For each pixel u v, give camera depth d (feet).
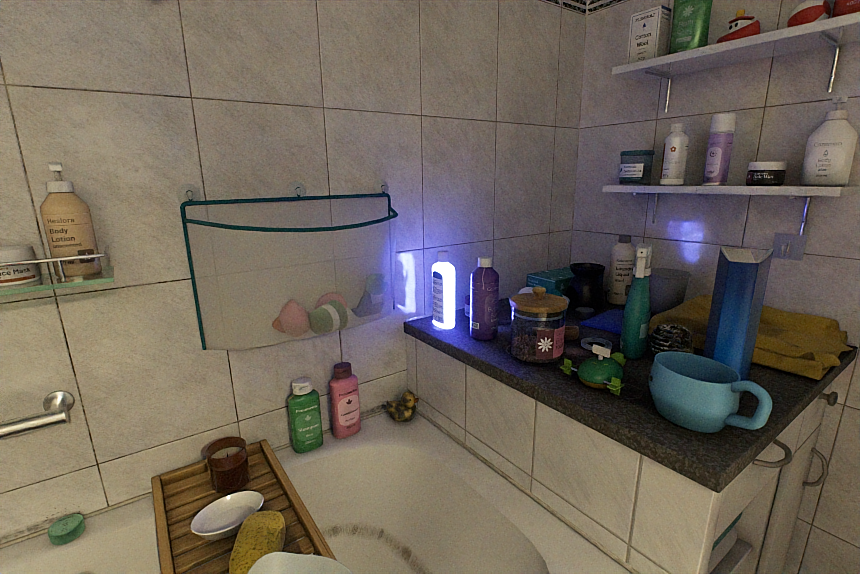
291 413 3.115
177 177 2.546
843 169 2.690
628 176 3.783
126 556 2.568
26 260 1.931
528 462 2.720
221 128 2.626
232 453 2.772
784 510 3.069
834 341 2.931
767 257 2.137
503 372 2.745
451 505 2.921
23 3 2.029
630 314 2.789
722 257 2.262
